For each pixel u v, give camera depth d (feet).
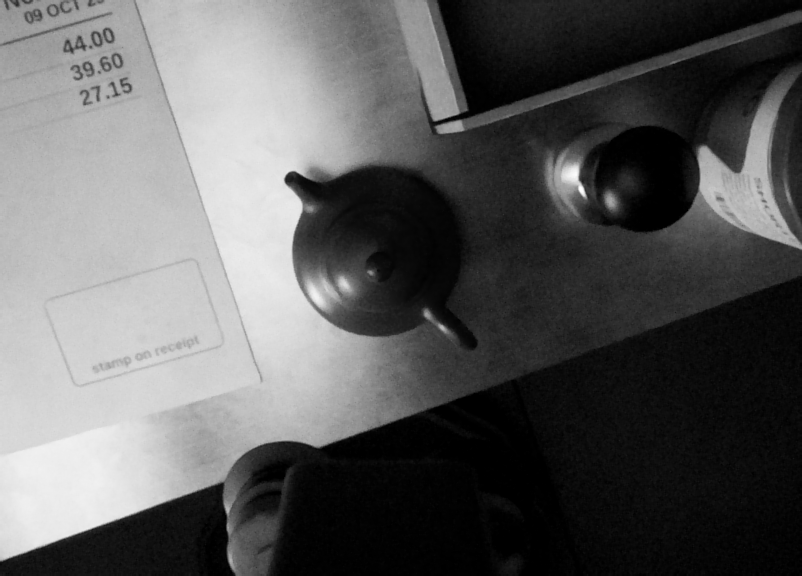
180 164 1.481
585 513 4.882
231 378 1.566
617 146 1.250
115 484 1.604
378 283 1.297
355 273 1.295
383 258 1.254
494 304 1.566
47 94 1.447
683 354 4.710
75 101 1.451
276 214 1.512
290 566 0.342
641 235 1.551
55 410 1.563
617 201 1.254
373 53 1.463
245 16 1.441
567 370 4.697
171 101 1.464
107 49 1.436
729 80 1.480
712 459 4.849
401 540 0.360
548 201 1.530
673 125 1.513
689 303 1.583
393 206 1.327
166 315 1.536
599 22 1.454
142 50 1.439
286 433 1.599
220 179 1.495
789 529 4.964
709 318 4.673
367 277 1.264
